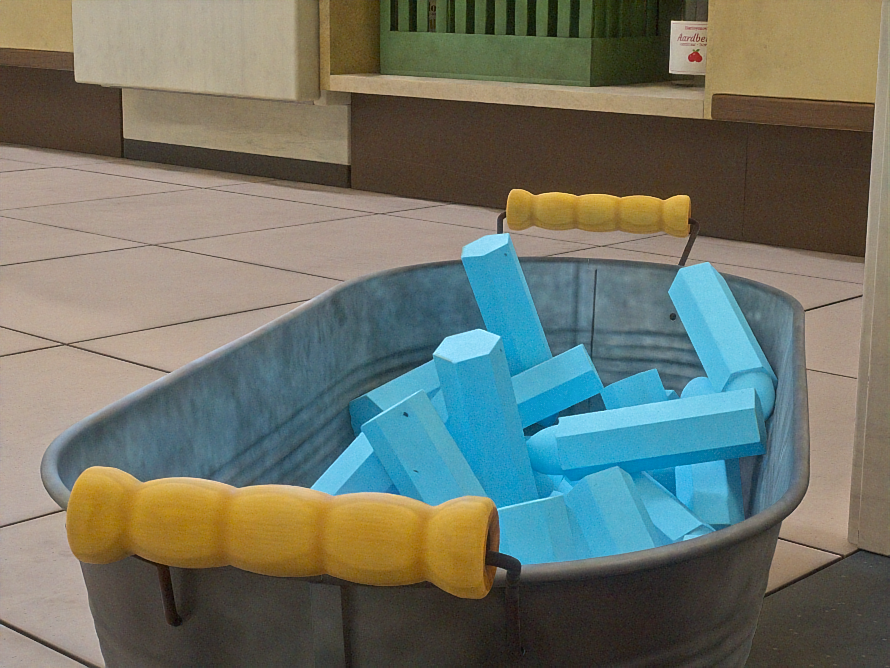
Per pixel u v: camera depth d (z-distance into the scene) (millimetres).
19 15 2248
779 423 560
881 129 695
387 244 1547
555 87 1687
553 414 741
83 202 1815
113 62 2102
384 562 315
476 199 1811
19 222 1663
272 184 1986
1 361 1068
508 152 1769
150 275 1377
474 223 1686
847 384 1027
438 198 1851
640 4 1741
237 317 1211
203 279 1361
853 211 1495
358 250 1512
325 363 661
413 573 316
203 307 1246
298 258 1466
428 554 314
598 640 374
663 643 385
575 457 613
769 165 1548
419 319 735
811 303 1281
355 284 699
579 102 1629
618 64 1727
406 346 729
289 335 625
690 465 632
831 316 1234
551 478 679
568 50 1705
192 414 541
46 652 610
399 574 316
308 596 365
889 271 696
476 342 579
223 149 2099
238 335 1150
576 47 1697
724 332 664
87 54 2138
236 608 373
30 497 791
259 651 375
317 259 1462
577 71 1701
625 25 1726
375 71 1922
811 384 1026
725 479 623
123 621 405
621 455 608
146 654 401
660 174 1636
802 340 586
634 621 377
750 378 642
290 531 319
